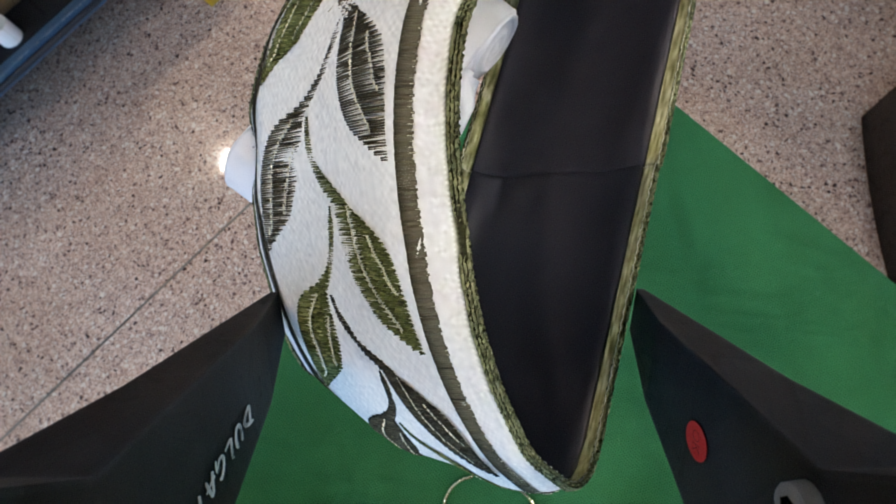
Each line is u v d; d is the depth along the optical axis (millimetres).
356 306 106
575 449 122
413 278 94
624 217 133
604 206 140
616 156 142
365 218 97
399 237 94
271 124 113
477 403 100
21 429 1338
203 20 1574
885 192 1263
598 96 152
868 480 65
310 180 106
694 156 469
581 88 156
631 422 424
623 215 134
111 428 80
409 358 102
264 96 115
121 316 1386
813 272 440
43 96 1555
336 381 126
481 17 137
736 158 466
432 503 421
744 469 87
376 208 95
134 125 1511
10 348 1388
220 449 100
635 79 146
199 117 1502
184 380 91
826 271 439
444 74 89
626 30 153
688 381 102
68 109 1538
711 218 456
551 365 135
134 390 89
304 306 117
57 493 65
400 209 92
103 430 80
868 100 1376
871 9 1432
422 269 93
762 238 449
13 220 1471
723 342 102
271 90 113
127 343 1369
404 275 95
